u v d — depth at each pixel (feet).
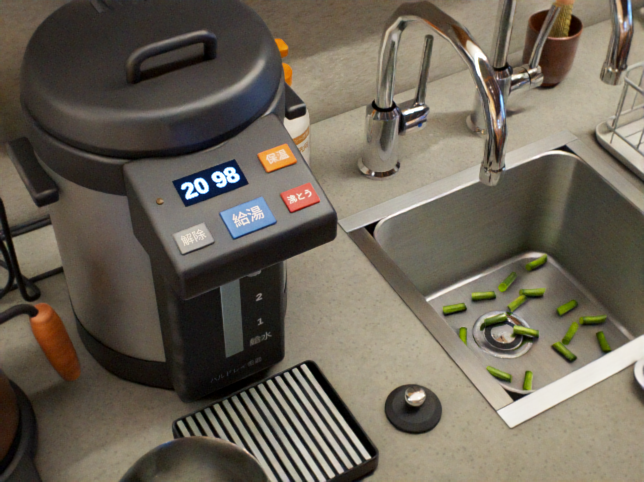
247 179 2.412
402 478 2.871
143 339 2.898
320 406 2.960
